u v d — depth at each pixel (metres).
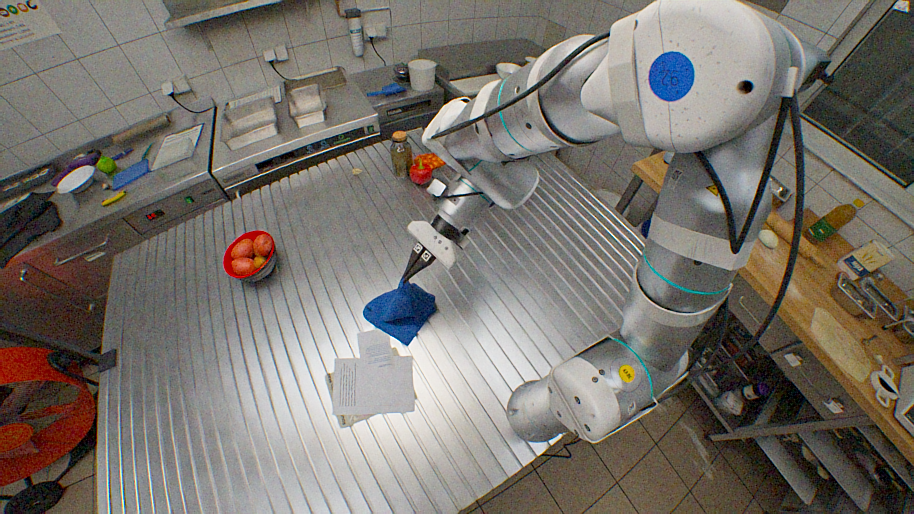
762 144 0.183
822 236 0.904
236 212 1.015
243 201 1.049
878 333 0.718
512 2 1.767
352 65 1.625
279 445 0.603
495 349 0.786
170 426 0.584
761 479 1.128
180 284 0.823
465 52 1.654
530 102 0.268
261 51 1.289
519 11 1.846
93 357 0.599
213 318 0.770
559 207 1.104
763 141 0.182
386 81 1.566
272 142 1.108
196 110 1.279
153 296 0.789
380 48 1.630
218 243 0.928
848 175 0.830
